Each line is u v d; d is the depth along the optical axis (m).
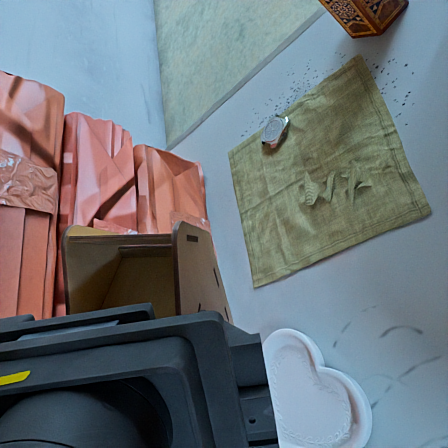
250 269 0.465
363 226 0.368
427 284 0.316
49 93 0.435
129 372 0.111
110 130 0.484
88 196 0.406
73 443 0.096
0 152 0.347
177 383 0.131
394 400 0.313
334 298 0.374
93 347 0.130
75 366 0.120
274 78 0.517
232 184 0.528
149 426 0.117
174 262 0.168
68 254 0.182
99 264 0.209
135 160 0.511
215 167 0.565
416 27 0.380
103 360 0.120
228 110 0.576
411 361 0.311
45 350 0.132
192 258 0.189
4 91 0.386
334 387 0.346
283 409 0.379
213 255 0.233
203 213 0.528
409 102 0.367
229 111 0.574
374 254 0.355
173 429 0.135
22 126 0.378
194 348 0.128
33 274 0.319
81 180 0.410
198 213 0.512
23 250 0.322
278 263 0.433
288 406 0.376
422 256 0.324
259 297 0.444
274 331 0.417
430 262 0.319
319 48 0.470
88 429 0.101
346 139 0.407
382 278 0.345
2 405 0.137
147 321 0.134
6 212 0.325
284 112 0.485
